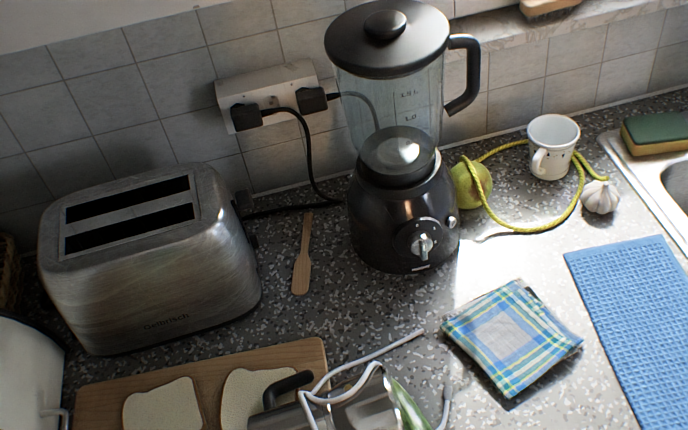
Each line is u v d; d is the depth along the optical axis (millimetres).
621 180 1075
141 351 958
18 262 1060
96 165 1033
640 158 1099
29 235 1098
